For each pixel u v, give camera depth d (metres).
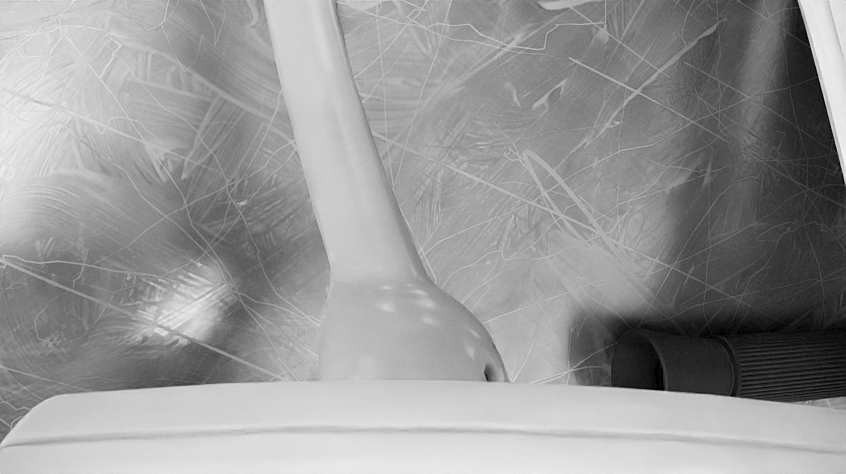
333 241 0.221
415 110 0.329
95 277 0.303
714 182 0.373
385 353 0.202
